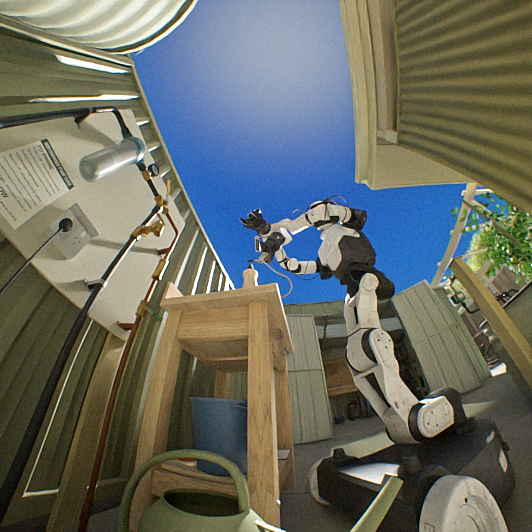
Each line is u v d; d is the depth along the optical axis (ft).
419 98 2.054
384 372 1.508
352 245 3.103
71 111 0.932
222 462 0.692
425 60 1.442
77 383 1.128
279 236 3.113
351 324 2.430
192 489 0.644
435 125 2.019
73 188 1.298
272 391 1.516
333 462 1.263
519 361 1.141
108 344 1.551
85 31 0.550
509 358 1.483
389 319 11.262
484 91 0.909
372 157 4.918
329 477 1.095
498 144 1.052
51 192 1.039
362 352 1.818
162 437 1.282
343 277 3.073
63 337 1.167
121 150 1.672
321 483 1.148
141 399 1.818
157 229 1.828
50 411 0.718
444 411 1.064
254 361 1.706
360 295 2.357
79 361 1.258
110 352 1.535
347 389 11.296
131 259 2.152
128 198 2.186
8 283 0.570
